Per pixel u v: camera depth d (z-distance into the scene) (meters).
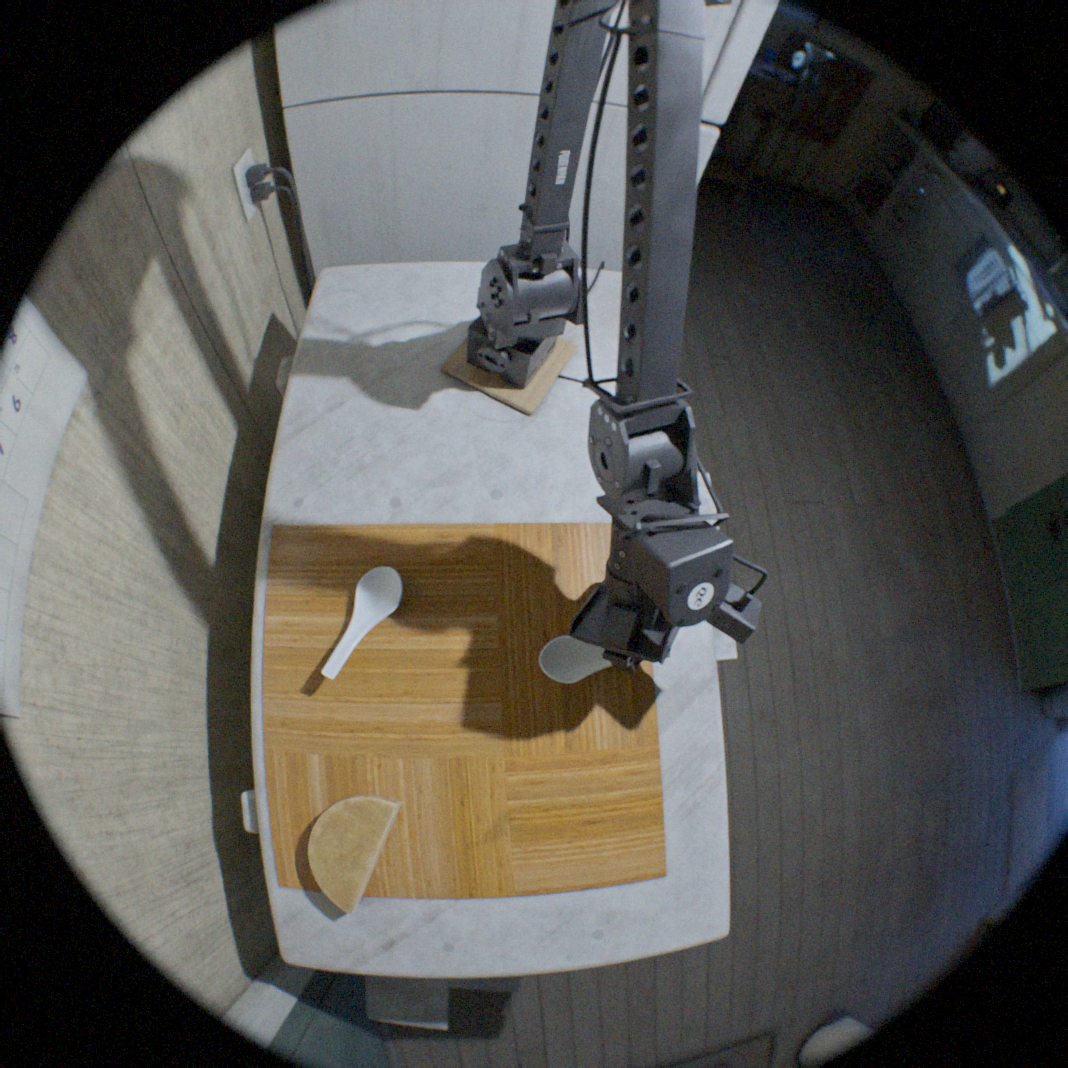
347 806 0.427
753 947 1.157
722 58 0.483
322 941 0.388
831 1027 0.992
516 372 0.605
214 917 0.428
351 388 0.605
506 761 0.493
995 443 1.775
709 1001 1.074
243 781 0.644
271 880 0.403
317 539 0.535
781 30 1.477
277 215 0.712
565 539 0.582
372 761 0.470
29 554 0.245
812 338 2.009
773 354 1.916
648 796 0.502
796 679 1.474
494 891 0.443
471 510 0.578
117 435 0.379
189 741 0.503
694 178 0.246
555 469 0.612
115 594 0.382
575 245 0.883
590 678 0.536
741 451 1.714
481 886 0.443
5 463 0.209
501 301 0.482
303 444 0.570
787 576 1.585
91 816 0.269
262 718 0.463
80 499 0.322
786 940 1.173
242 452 0.732
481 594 0.547
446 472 0.588
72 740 0.273
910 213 2.005
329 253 0.820
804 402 1.857
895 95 1.674
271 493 0.545
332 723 0.475
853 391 1.947
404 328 0.648
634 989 1.075
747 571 1.566
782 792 1.347
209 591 0.615
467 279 0.694
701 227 2.155
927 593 1.677
